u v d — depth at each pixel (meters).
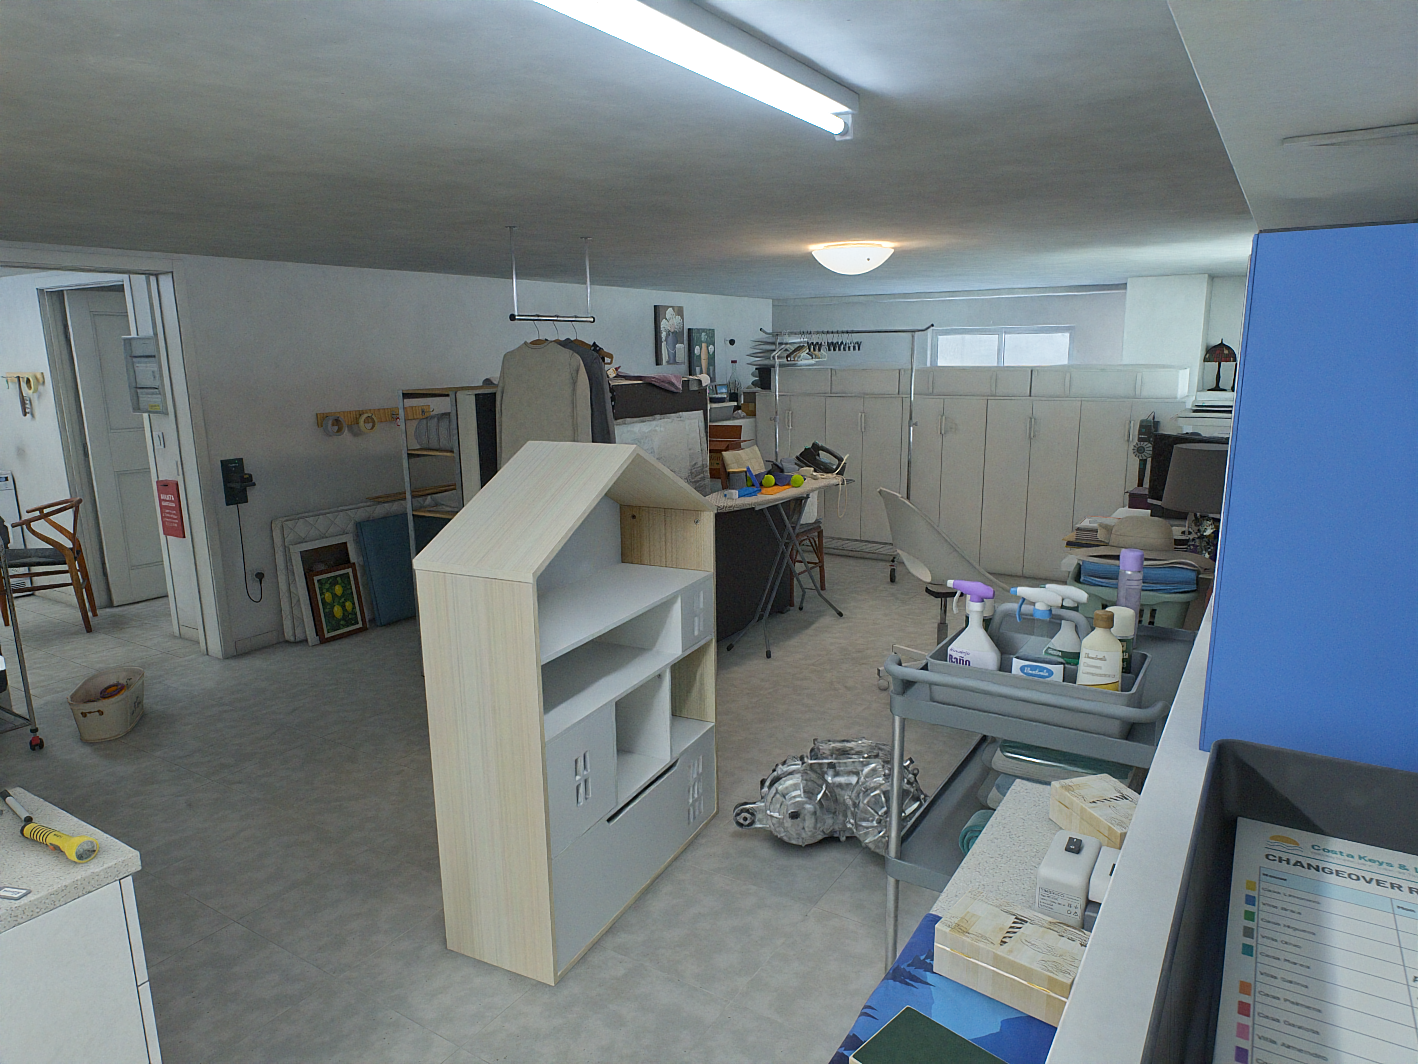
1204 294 6.672
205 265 4.533
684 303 8.055
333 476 5.263
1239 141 0.526
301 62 1.545
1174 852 0.453
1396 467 0.486
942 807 2.155
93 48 1.460
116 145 2.134
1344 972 0.354
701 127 2.038
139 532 5.904
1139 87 1.767
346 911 2.621
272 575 5.005
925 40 1.477
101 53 1.485
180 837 3.035
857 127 2.058
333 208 3.106
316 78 1.636
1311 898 0.402
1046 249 4.784
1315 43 0.354
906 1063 0.839
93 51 1.475
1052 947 0.998
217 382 4.642
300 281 4.968
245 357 4.752
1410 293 0.470
